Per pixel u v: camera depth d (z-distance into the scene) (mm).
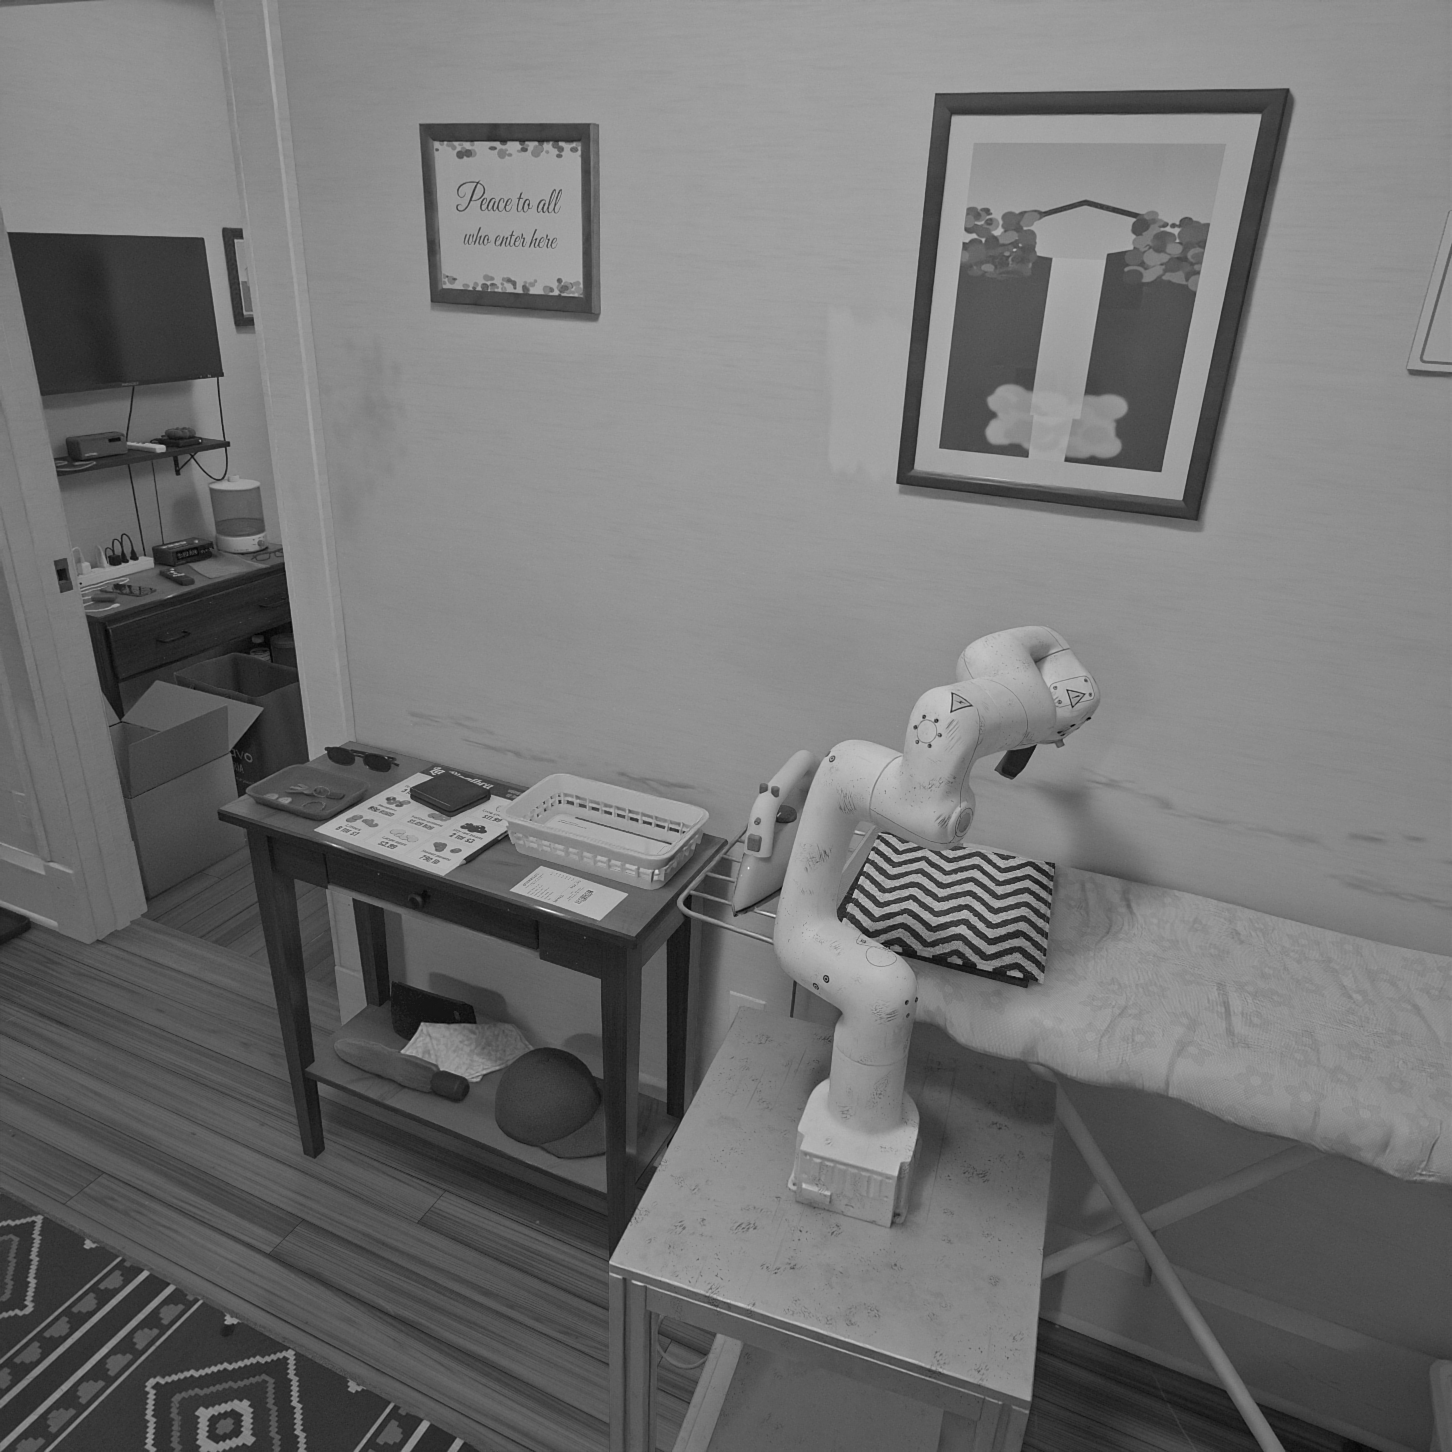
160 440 3584
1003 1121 1304
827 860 1167
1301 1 1142
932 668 1573
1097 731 1505
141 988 2601
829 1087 1194
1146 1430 1710
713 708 1754
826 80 1359
